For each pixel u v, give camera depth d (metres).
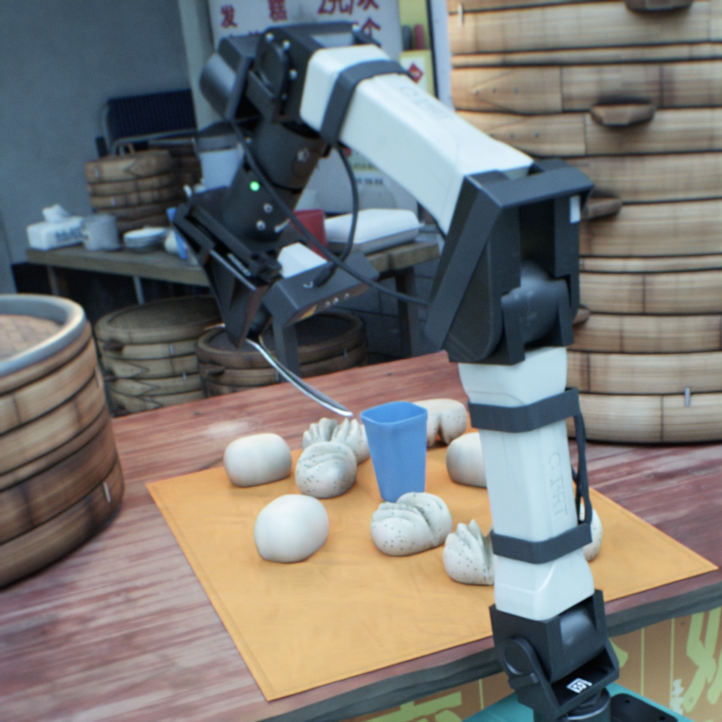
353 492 1.248
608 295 1.223
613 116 1.092
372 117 0.748
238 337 0.957
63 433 1.115
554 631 0.822
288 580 1.062
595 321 1.244
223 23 2.400
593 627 0.855
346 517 1.186
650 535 1.091
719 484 1.197
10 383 1.037
